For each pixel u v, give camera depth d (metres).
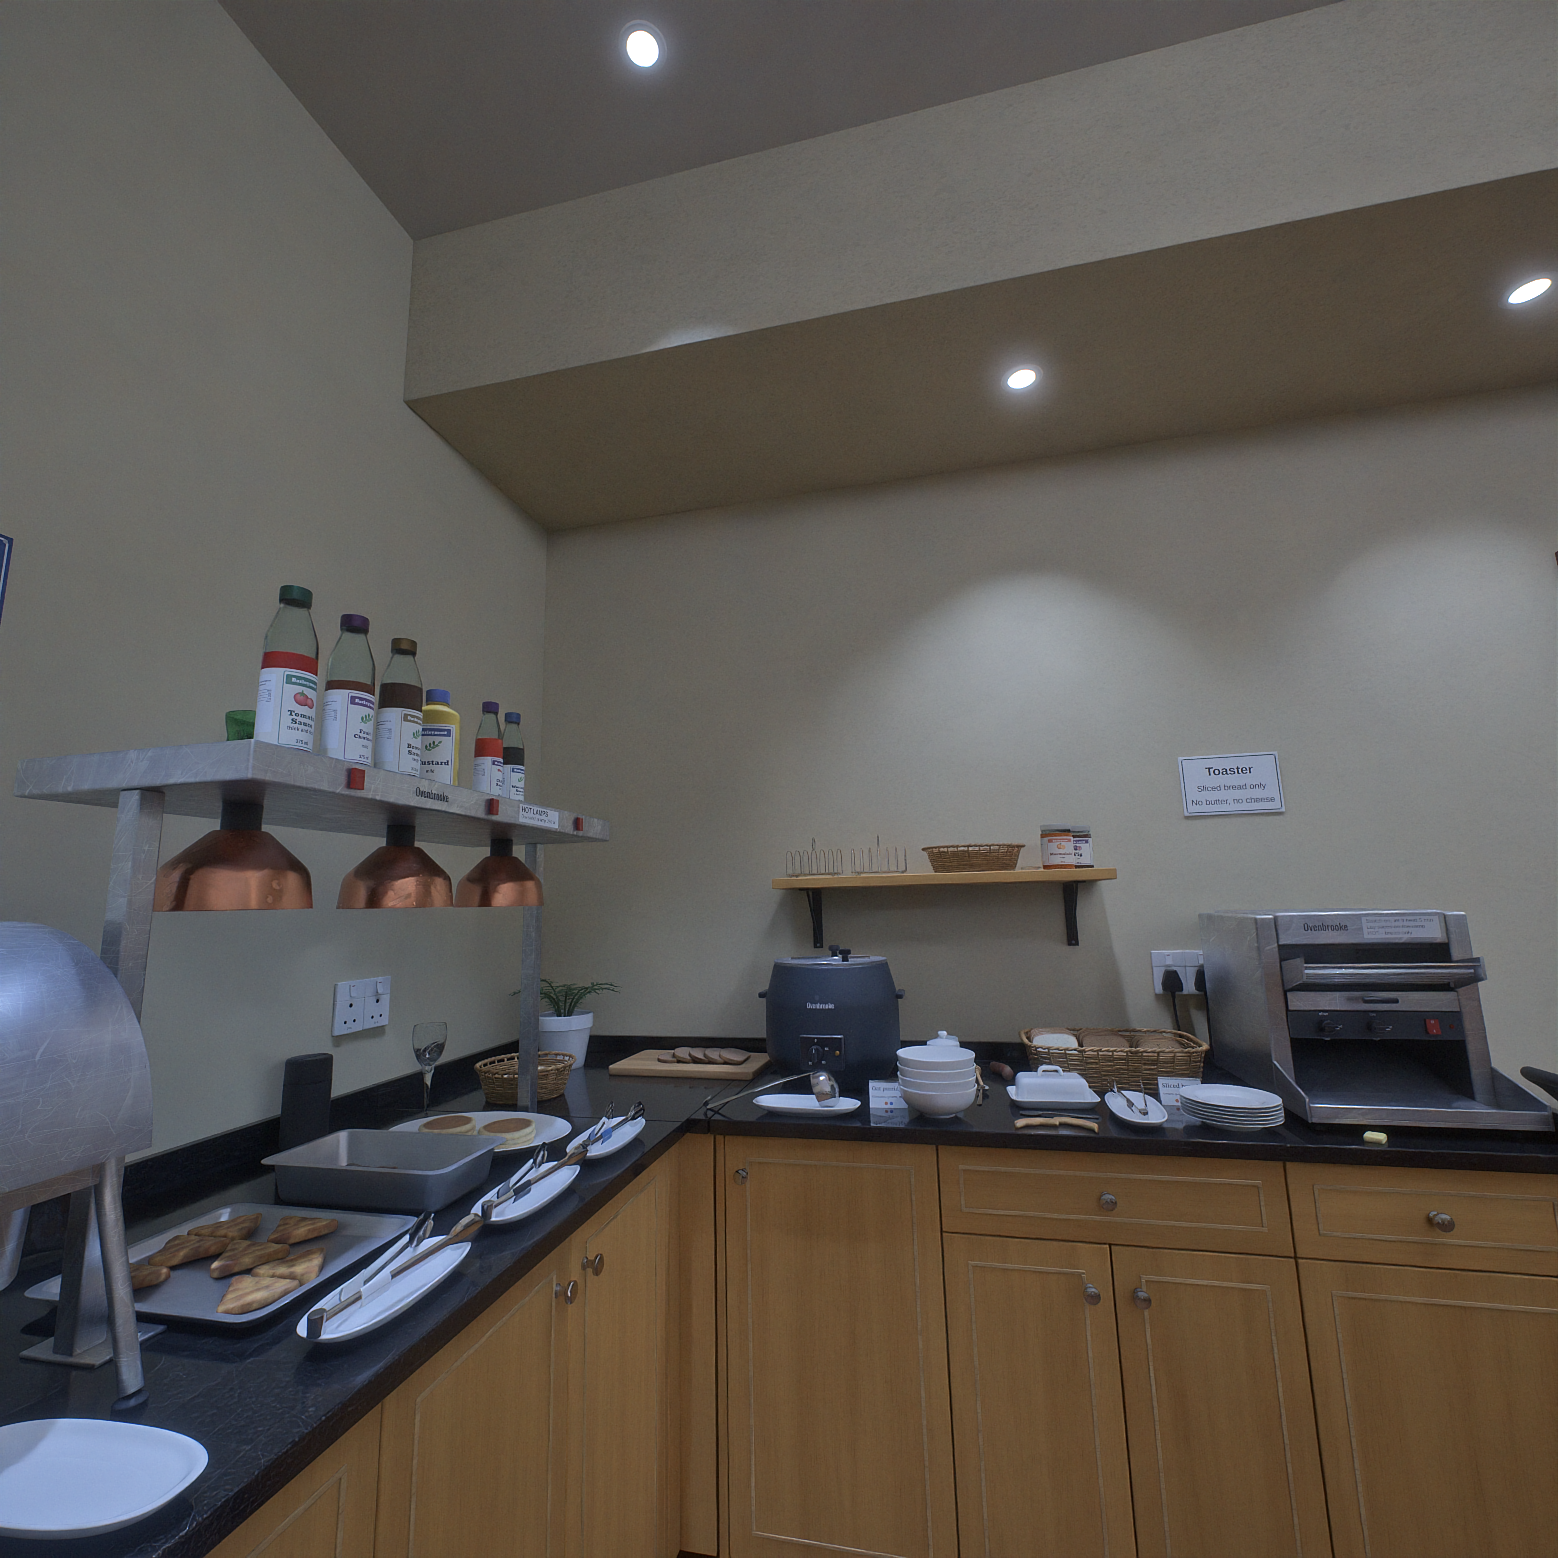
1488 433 1.965
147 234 1.302
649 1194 1.392
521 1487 0.957
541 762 2.466
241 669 1.428
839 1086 1.688
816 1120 1.489
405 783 1.012
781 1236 1.477
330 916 1.597
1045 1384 1.336
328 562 1.649
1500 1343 1.200
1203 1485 1.260
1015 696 2.143
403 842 1.215
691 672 2.390
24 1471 0.579
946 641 2.214
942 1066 1.457
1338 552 2.005
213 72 1.446
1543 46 1.404
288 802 0.952
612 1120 1.450
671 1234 1.487
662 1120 1.516
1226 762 1.985
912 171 1.675
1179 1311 1.306
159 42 1.344
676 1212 1.519
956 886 2.101
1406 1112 1.304
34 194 1.138
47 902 1.099
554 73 1.604
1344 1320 1.251
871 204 1.687
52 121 1.168
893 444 2.147
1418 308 1.691
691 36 1.542
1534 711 1.847
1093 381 1.905
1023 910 2.050
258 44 1.538
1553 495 1.909
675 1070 1.897
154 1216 1.087
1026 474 2.236
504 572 2.326
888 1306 1.414
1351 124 1.465
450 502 2.084
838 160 1.725
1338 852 1.897
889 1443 1.378
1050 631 2.149
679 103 1.670
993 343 1.766
